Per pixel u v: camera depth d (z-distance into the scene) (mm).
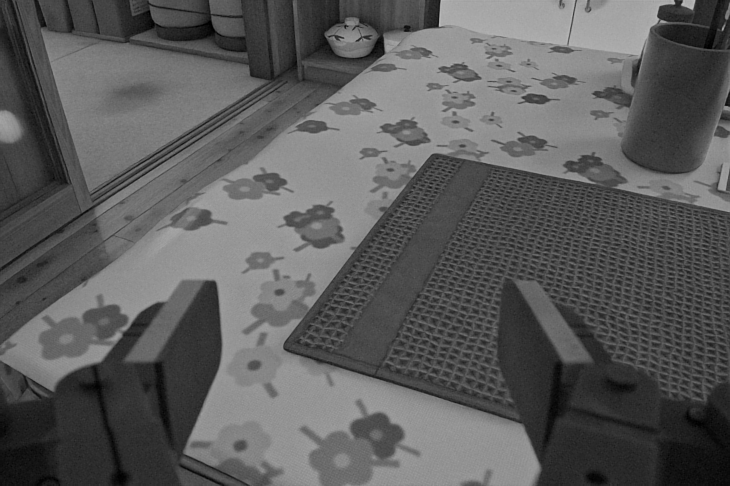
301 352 368
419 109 676
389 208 502
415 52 808
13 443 83
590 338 115
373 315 395
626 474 65
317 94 2510
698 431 88
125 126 2240
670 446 86
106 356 106
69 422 80
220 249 450
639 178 552
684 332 385
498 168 560
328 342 375
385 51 2525
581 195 521
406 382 349
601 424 82
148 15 3153
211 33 3051
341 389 348
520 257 447
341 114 646
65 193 1678
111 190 1864
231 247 454
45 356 363
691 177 555
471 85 736
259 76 2646
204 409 336
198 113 2340
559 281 425
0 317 1397
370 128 630
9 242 1546
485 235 471
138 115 2320
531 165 571
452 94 713
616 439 71
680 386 348
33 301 1444
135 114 2328
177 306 117
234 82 2608
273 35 2571
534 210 501
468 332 383
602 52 840
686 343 377
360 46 2544
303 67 2616
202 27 2983
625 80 705
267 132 2211
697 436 87
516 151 593
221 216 481
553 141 612
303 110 2376
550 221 487
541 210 501
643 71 539
